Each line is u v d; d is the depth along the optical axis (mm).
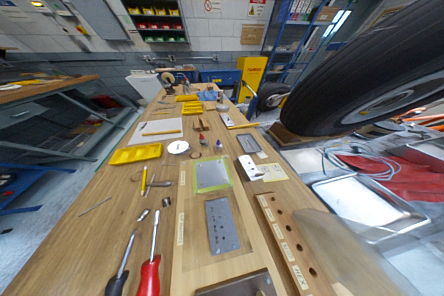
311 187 274
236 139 350
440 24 113
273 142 431
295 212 188
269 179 237
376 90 167
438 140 391
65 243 160
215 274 128
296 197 208
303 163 348
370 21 1652
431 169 313
